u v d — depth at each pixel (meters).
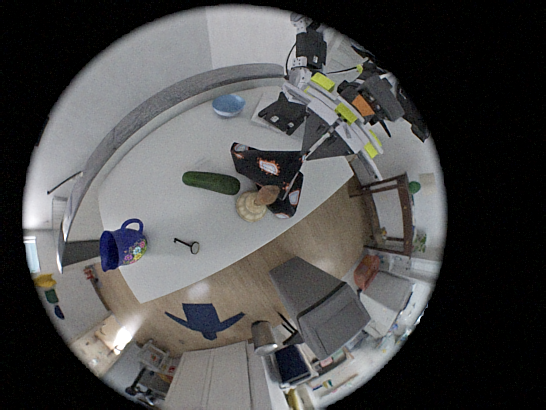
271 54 0.213
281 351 0.714
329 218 1.028
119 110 0.485
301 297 0.504
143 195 0.284
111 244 0.197
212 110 0.296
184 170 0.287
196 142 0.290
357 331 0.166
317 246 1.016
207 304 0.985
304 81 0.121
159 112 0.249
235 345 0.913
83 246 0.417
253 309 0.989
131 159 0.289
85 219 0.333
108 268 0.158
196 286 0.996
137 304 0.973
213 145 0.290
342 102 0.057
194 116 0.295
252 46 0.204
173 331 0.963
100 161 0.228
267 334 0.762
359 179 0.957
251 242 0.281
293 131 0.268
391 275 0.593
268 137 0.292
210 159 0.288
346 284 0.379
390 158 0.399
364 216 1.032
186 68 0.490
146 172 0.287
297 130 0.279
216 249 0.280
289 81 0.156
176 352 0.936
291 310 0.489
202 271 0.278
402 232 0.445
